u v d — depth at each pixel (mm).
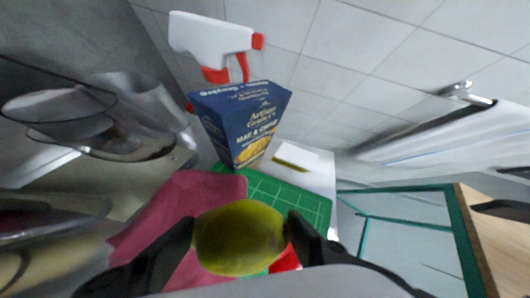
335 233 225
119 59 297
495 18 190
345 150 648
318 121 491
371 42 246
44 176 192
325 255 54
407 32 223
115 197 193
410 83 297
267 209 89
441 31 214
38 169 196
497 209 94
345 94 360
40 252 147
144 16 292
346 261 51
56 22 209
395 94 328
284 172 285
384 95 337
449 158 424
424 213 1138
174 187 202
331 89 355
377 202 1111
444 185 403
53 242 153
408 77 287
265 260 67
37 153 190
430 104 332
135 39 308
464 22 200
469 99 248
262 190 245
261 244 67
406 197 1187
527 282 231
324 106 416
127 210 186
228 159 187
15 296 126
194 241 84
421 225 618
